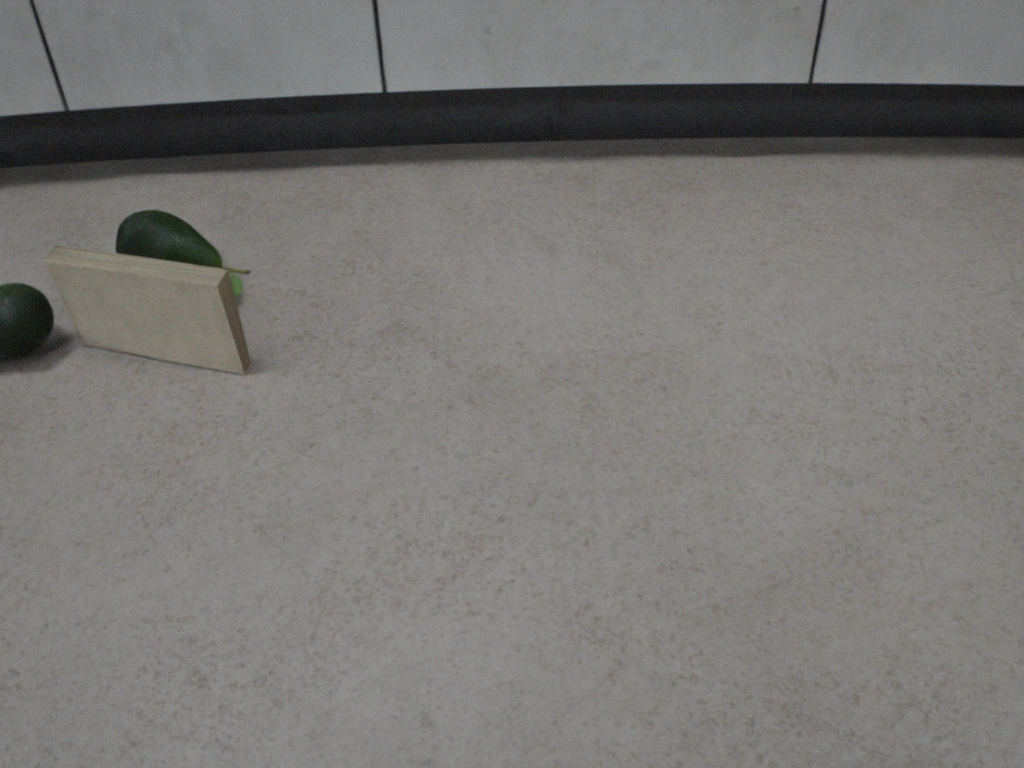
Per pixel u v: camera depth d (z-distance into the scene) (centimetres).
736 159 112.2
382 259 101.5
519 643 70.9
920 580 73.1
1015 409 84.5
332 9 98.0
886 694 66.9
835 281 97.0
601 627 71.5
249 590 74.7
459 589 74.2
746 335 92.0
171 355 91.5
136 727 67.1
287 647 71.2
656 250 101.1
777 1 97.2
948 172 109.7
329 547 77.2
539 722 66.7
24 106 105.0
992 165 110.5
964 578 73.0
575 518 78.3
